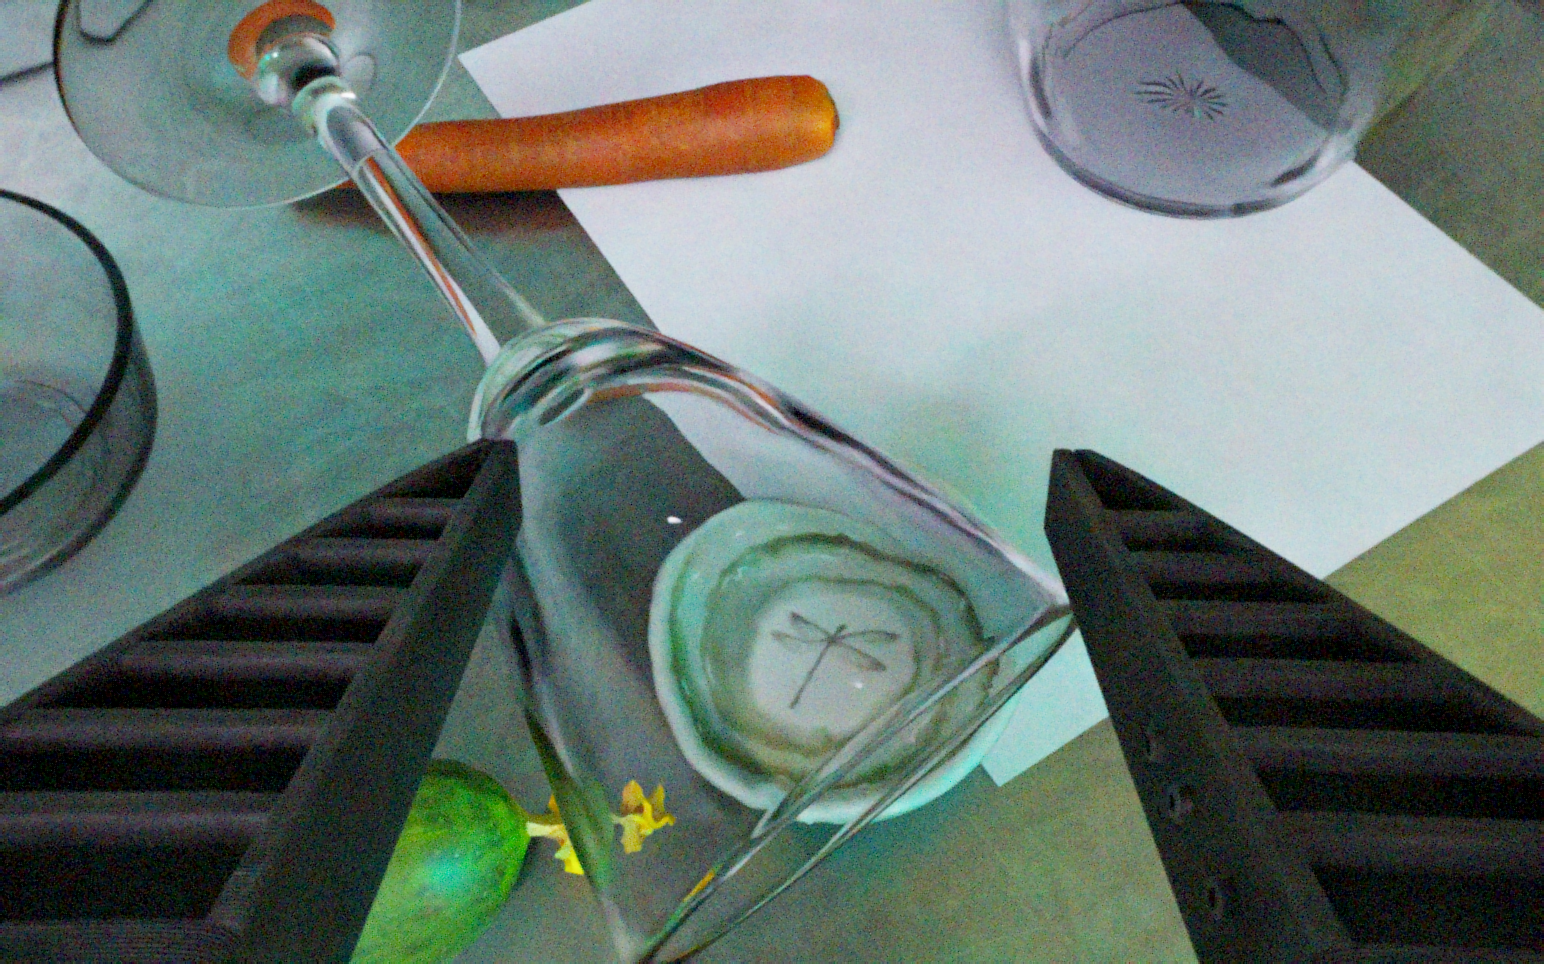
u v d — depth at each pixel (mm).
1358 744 102
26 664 313
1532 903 94
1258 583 132
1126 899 279
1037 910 278
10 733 102
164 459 343
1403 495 330
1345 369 351
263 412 351
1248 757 102
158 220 388
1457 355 353
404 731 115
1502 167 389
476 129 377
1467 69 411
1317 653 123
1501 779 102
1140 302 365
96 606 321
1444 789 103
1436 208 381
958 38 424
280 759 103
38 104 413
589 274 375
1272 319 360
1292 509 328
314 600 122
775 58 420
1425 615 314
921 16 430
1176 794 105
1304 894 85
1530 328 357
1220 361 353
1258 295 365
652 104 375
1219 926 99
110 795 94
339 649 113
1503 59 412
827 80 415
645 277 373
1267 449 338
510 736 301
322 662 112
